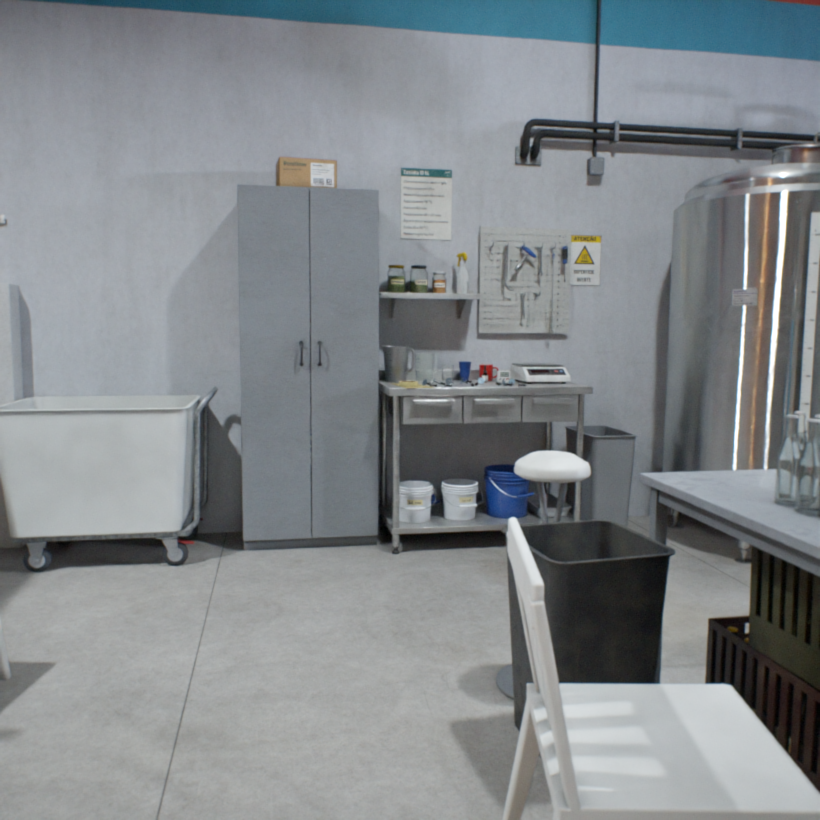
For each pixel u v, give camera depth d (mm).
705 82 4598
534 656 1527
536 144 4379
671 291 4236
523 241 4501
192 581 3529
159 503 3654
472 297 4266
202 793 1935
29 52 3934
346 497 4043
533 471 2371
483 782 1991
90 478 3576
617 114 4522
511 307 4497
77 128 4012
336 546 4103
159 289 4168
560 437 4671
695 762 1328
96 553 3948
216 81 4109
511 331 4513
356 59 4226
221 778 2000
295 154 4221
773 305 3663
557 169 4492
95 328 4131
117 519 3632
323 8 4167
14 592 3368
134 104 4049
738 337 3763
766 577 2032
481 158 4406
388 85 4271
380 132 4290
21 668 2628
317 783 1981
